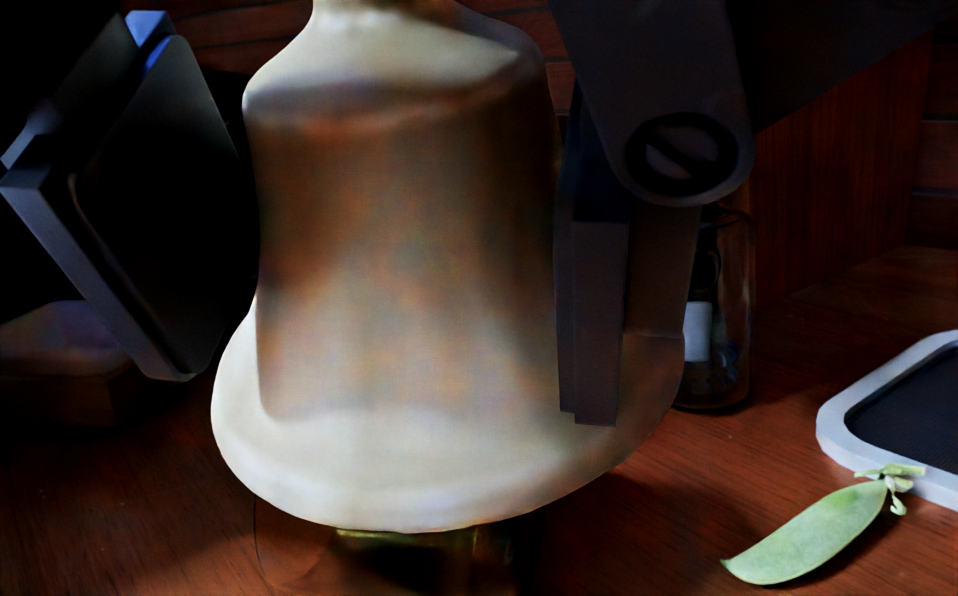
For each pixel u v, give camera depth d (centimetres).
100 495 38.6
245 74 128.9
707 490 33.4
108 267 9.4
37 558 34.2
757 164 48.3
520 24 86.0
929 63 56.8
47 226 8.7
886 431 36.2
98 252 9.2
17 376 44.5
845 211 54.7
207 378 50.7
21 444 44.7
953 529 29.5
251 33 125.8
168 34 10.2
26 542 35.4
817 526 29.1
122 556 33.7
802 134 50.2
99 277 9.3
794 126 49.6
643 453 36.7
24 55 8.3
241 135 62.1
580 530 31.9
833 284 53.9
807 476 33.6
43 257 62.4
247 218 12.2
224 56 133.2
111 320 10.1
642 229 8.3
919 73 56.3
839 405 37.2
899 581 27.3
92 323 51.8
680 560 29.5
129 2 151.8
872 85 53.4
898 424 35.9
